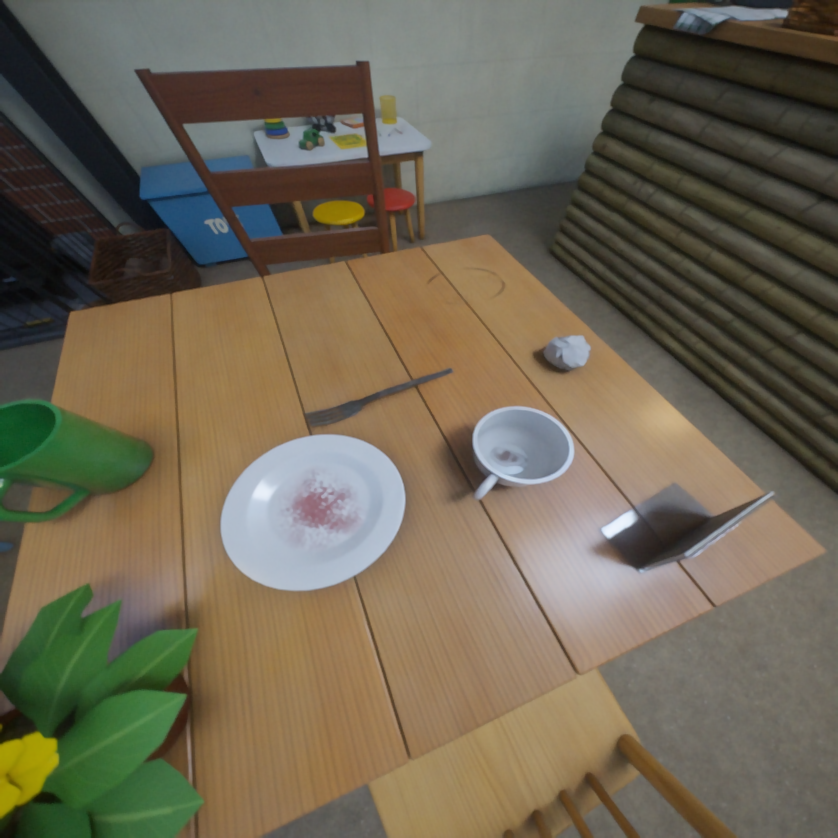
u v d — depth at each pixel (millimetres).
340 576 250
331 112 548
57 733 165
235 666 233
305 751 209
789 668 798
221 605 254
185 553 274
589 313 1525
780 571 270
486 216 2026
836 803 675
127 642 240
